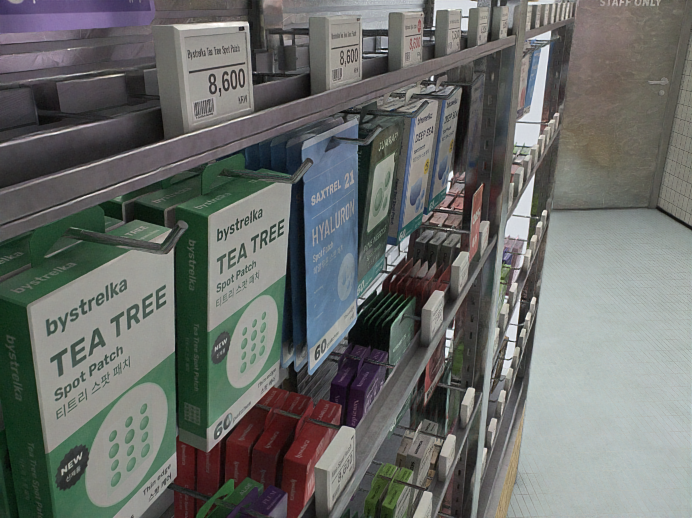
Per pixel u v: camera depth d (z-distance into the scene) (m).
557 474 2.233
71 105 0.605
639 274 3.849
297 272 0.477
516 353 1.559
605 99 4.709
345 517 0.831
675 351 3.007
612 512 2.066
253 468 0.575
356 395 0.655
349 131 0.503
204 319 0.368
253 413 0.615
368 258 0.622
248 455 0.575
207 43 0.219
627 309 3.416
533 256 1.527
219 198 0.365
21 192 0.153
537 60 1.509
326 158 0.468
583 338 3.126
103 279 0.278
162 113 0.216
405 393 0.538
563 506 2.092
